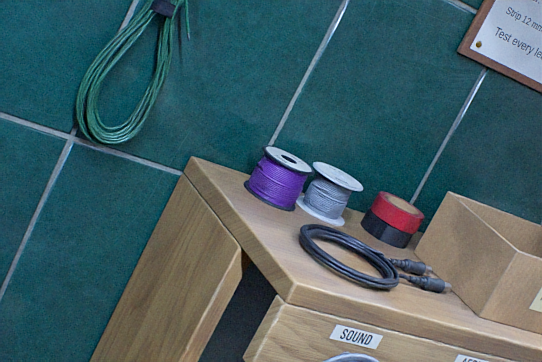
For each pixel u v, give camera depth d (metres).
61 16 0.991
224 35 1.067
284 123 1.140
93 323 1.150
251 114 1.118
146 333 1.081
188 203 1.082
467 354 1.031
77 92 1.031
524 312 1.091
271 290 1.227
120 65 1.036
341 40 1.123
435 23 1.161
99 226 1.103
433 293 1.068
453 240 1.126
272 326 0.918
